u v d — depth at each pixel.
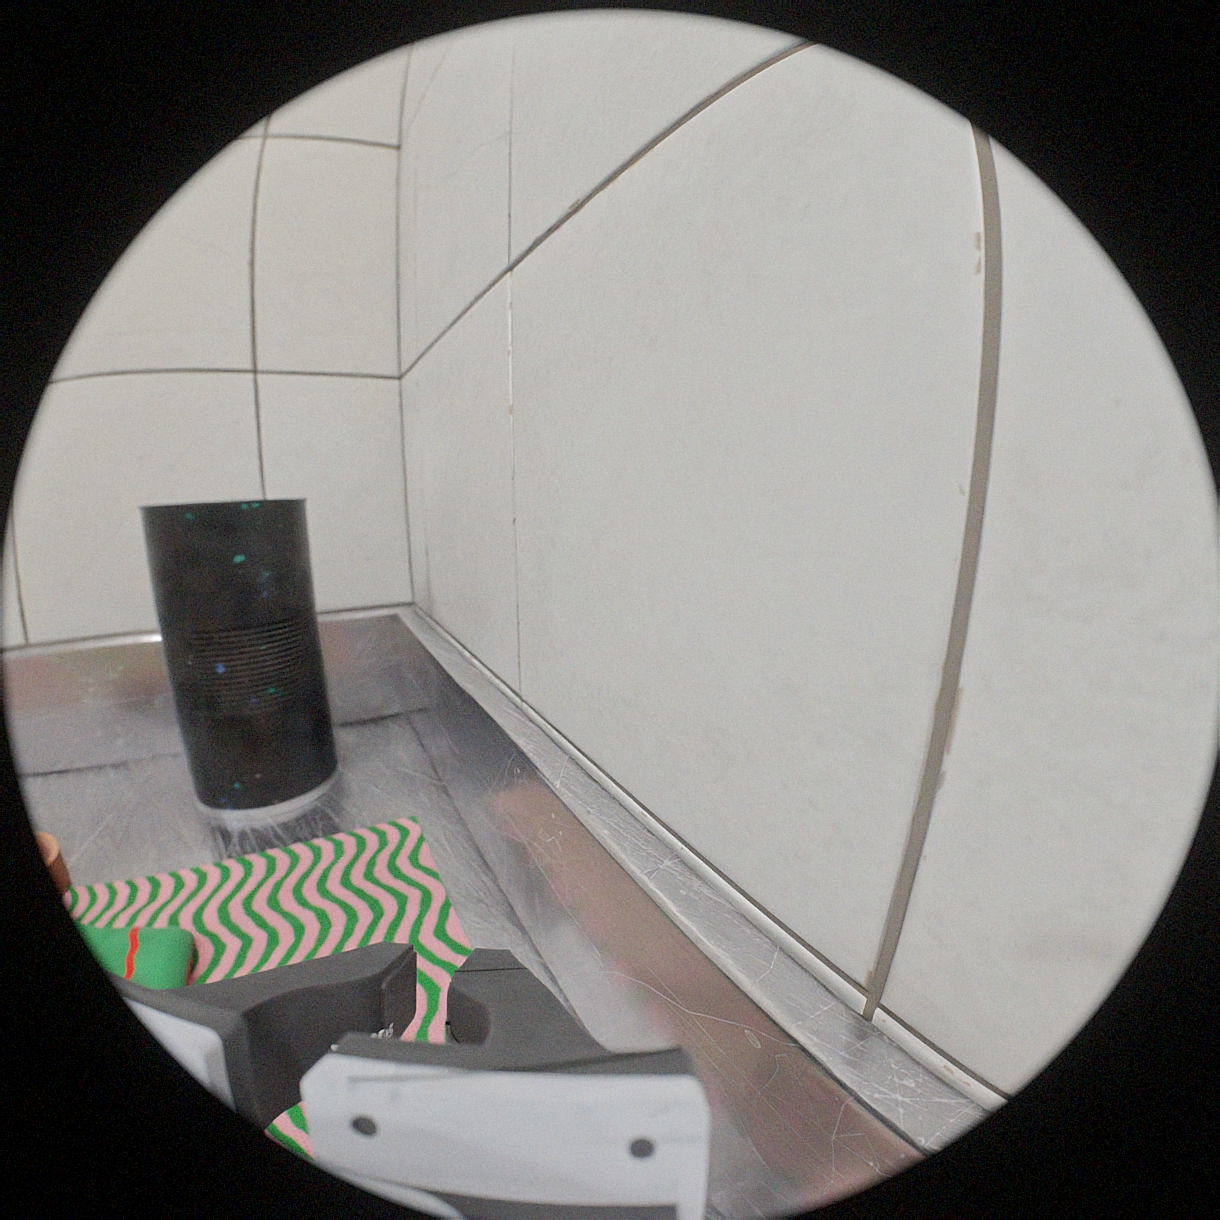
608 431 0.168
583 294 0.172
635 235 0.144
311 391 0.412
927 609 0.088
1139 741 0.062
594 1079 0.052
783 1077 0.101
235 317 0.370
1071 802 0.070
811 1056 0.095
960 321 0.076
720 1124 0.123
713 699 0.140
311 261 0.388
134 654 0.368
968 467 0.080
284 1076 0.081
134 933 0.202
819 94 0.087
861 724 0.102
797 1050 0.097
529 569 0.239
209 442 0.382
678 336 0.134
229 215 0.347
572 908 0.189
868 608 0.098
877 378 0.090
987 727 0.081
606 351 0.164
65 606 0.349
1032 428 0.070
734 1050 0.115
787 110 0.094
